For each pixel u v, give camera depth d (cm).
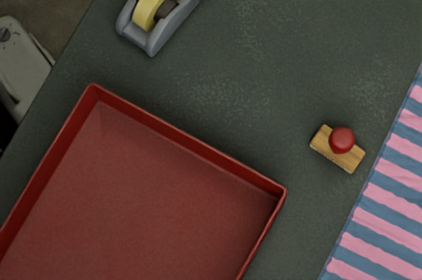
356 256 105.1
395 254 105.1
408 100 109.6
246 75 110.7
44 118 109.9
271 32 112.1
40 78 165.9
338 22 112.3
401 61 110.9
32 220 106.4
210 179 107.3
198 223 106.1
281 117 109.4
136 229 106.0
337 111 109.5
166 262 105.0
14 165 108.5
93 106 109.4
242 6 112.9
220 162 105.8
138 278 104.6
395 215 106.2
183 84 110.6
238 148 108.6
